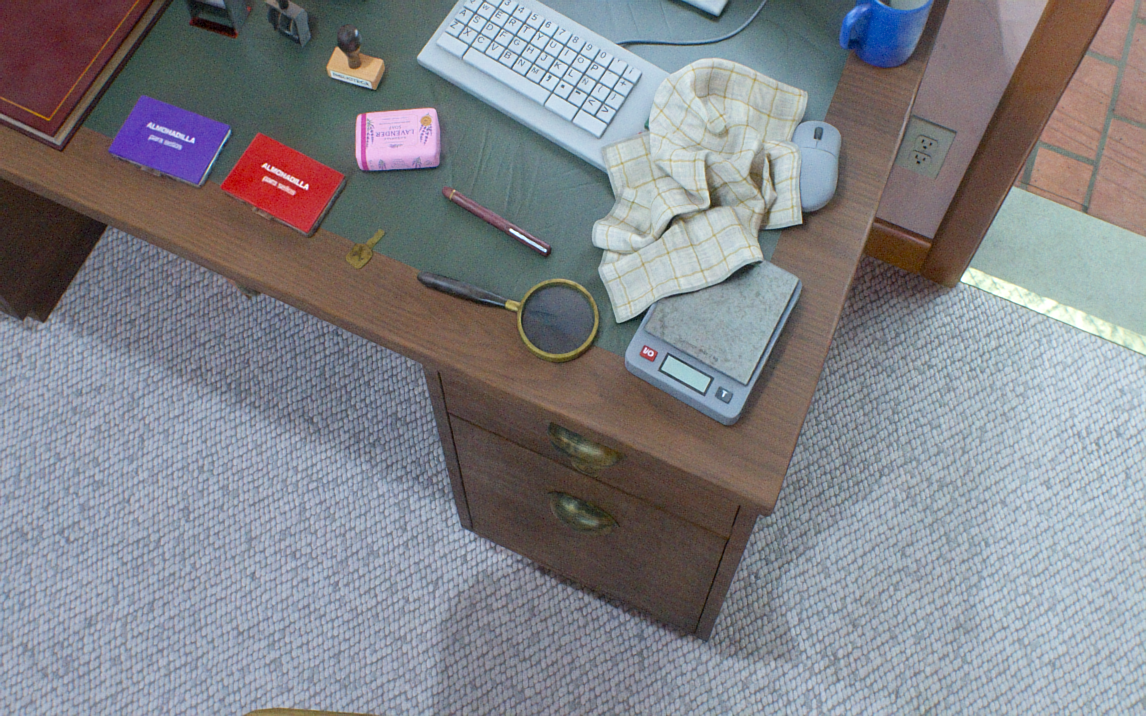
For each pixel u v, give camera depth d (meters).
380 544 1.913
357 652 1.842
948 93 1.755
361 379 2.032
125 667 1.831
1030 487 1.957
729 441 1.179
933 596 1.882
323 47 1.378
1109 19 2.365
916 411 2.012
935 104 1.785
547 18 1.371
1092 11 1.508
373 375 2.036
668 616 1.755
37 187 1.313
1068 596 1.883
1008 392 2.027
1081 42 1.555
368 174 1.306
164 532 1.920
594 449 1.299
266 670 1.830
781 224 1.272
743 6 1.406
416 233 1.276
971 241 1.981
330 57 1.372
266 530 1.922
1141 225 2.167
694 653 1.844
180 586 1.884
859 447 1.985
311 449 1.980
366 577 1.891
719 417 1.174
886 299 2.100
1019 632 1.859
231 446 1.981
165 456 1.974
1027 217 2.170
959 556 1.909
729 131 1.266
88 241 2.115
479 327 1.230
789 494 1.951
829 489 1.954
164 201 1.292
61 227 2.008
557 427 1.312
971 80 1.715
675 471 1.183
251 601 1.874
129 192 1.296
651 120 1.296
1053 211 2.176
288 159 1.297
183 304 2.091
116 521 1.927
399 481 1.957
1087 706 1.812
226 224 1.280
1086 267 2.128
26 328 2.070
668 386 1.182
